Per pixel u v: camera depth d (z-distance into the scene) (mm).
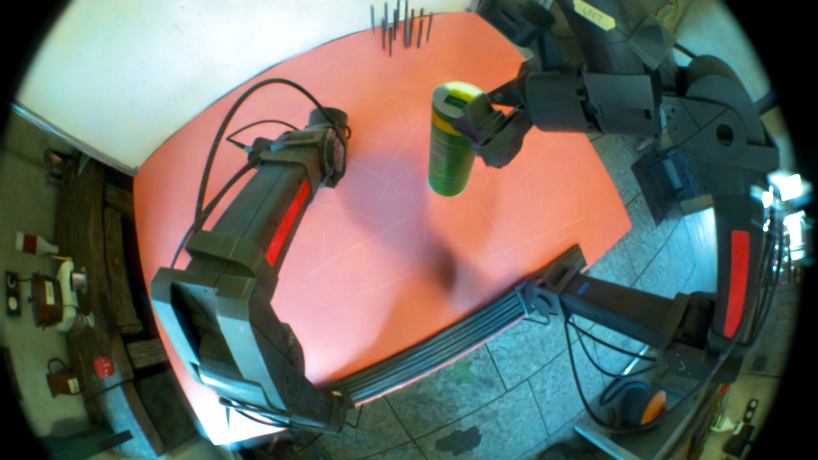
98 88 226
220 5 311
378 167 554
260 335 125
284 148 260
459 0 595
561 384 1170
